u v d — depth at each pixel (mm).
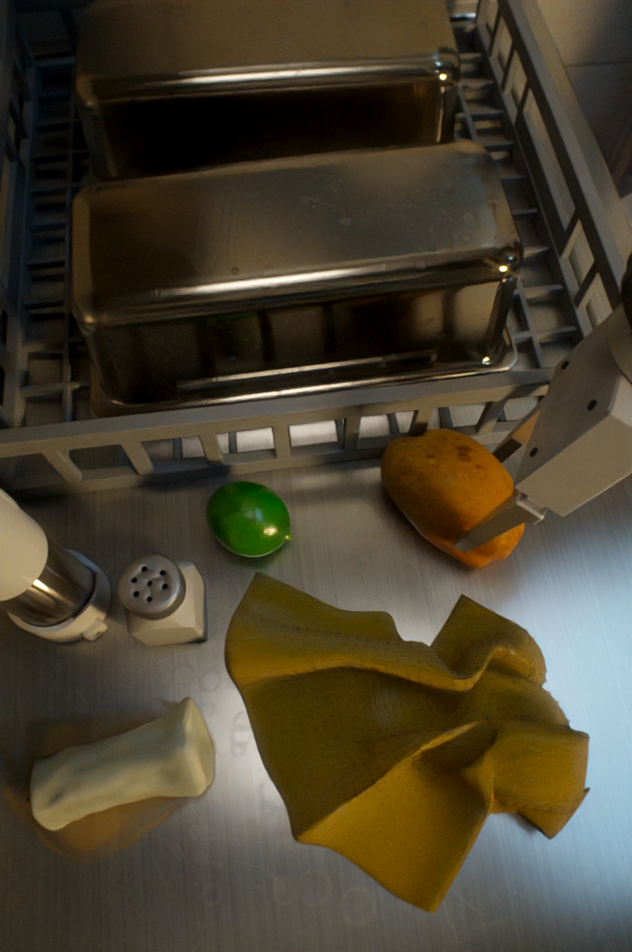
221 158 634
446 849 462
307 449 563
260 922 452
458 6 791
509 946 446
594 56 877
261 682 504
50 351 625
